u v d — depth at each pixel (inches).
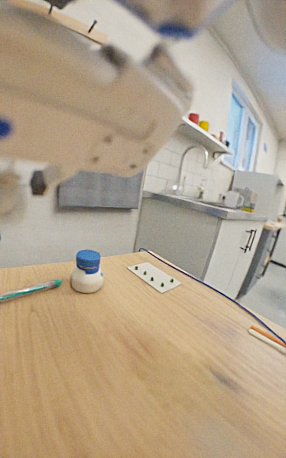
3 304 6.51
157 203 37.77
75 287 8.77
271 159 103.52
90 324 6.79
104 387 4.21
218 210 25.91
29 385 3.66
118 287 9.95
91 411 3.40
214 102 47.83
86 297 8.53
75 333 6.14
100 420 3.19
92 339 6.03
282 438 2.31
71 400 3.59
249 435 2.66
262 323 7.59
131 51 27.76
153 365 5.23
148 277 11.47
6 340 4.89
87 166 4.38
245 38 36.58
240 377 4.69
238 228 31.89
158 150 5.02
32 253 30.12
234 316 8.31
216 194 63.52
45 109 2.44
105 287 9.72
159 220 37.42
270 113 78.29
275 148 105.49
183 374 4.93
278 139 104.96
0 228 25.41
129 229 42.65
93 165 4.43
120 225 40.65
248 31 33.29
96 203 32.46
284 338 6.46
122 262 13.26
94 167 4.54
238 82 53.54
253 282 58.60
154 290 10.19
